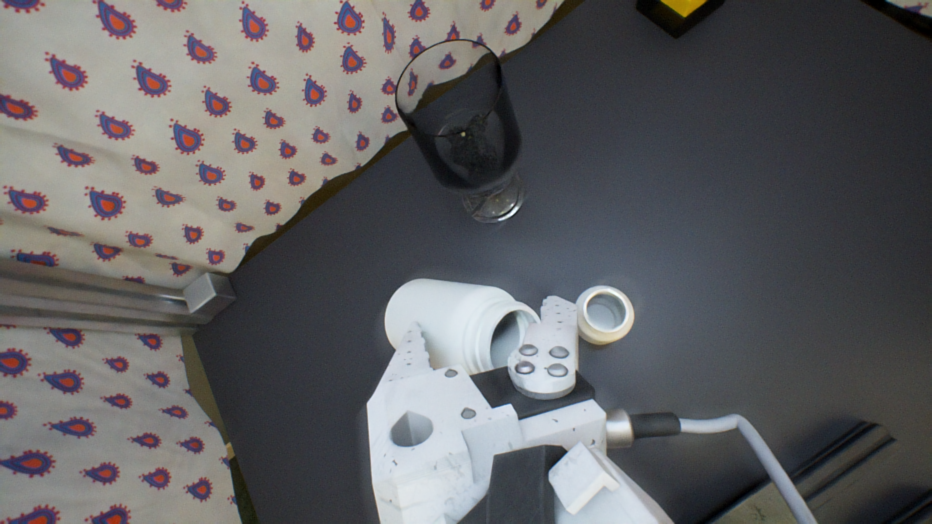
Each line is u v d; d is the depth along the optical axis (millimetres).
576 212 431
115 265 430
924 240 347
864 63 399
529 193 451
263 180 457
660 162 423
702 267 386
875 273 350
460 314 176
